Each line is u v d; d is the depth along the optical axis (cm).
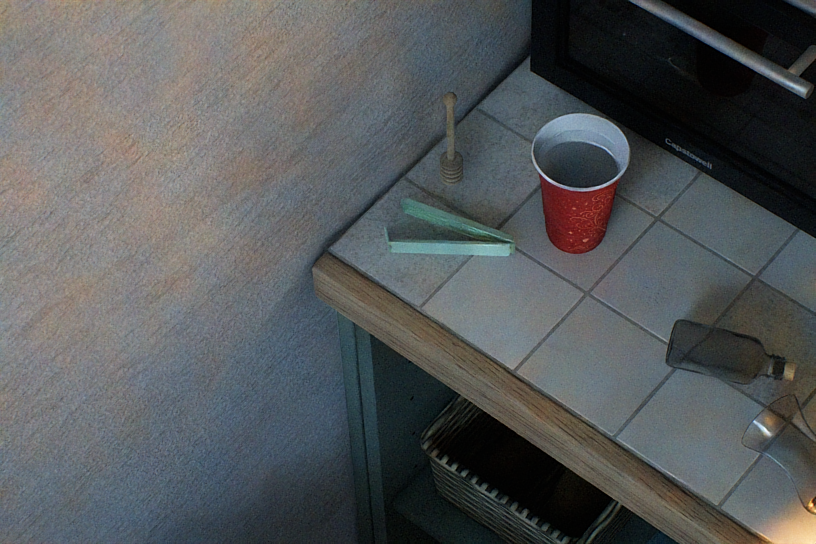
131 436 164.2
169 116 143.8
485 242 170.5
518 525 195.6
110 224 145.0
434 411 201.4
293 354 180.3
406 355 170.4
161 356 161.2
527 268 170.5
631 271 170.1
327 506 205.2
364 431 194.9
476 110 180.9
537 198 174.9
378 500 203.9
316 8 152.2
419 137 177.8
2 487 152.1
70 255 143.0
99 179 140.9
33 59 127.8
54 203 138.0
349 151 168.6
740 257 170.6
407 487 205.6
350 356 184.6
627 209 173.9
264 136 156.0
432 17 167.9
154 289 154.8
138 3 133.7
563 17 172.4
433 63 172.4
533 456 202.7
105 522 168.4
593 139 167.4
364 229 173.5
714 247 171.3
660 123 172.9
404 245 171.0
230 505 186.4
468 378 165.4
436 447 196.8
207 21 141.3
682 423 161.2
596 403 162.6
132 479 168.2
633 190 175.1
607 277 169.8
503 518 196.9
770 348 165.0
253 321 170.8
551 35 174.6
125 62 136.0
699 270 169.9
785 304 167.7
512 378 164.1
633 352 165.3
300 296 175.4
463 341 166.7
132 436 164.3
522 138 178.9
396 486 203.9
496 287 169.5
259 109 153.3
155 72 139.5
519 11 180.6
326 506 205.0
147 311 155.7
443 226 173.3
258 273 167.0
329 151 165.8
